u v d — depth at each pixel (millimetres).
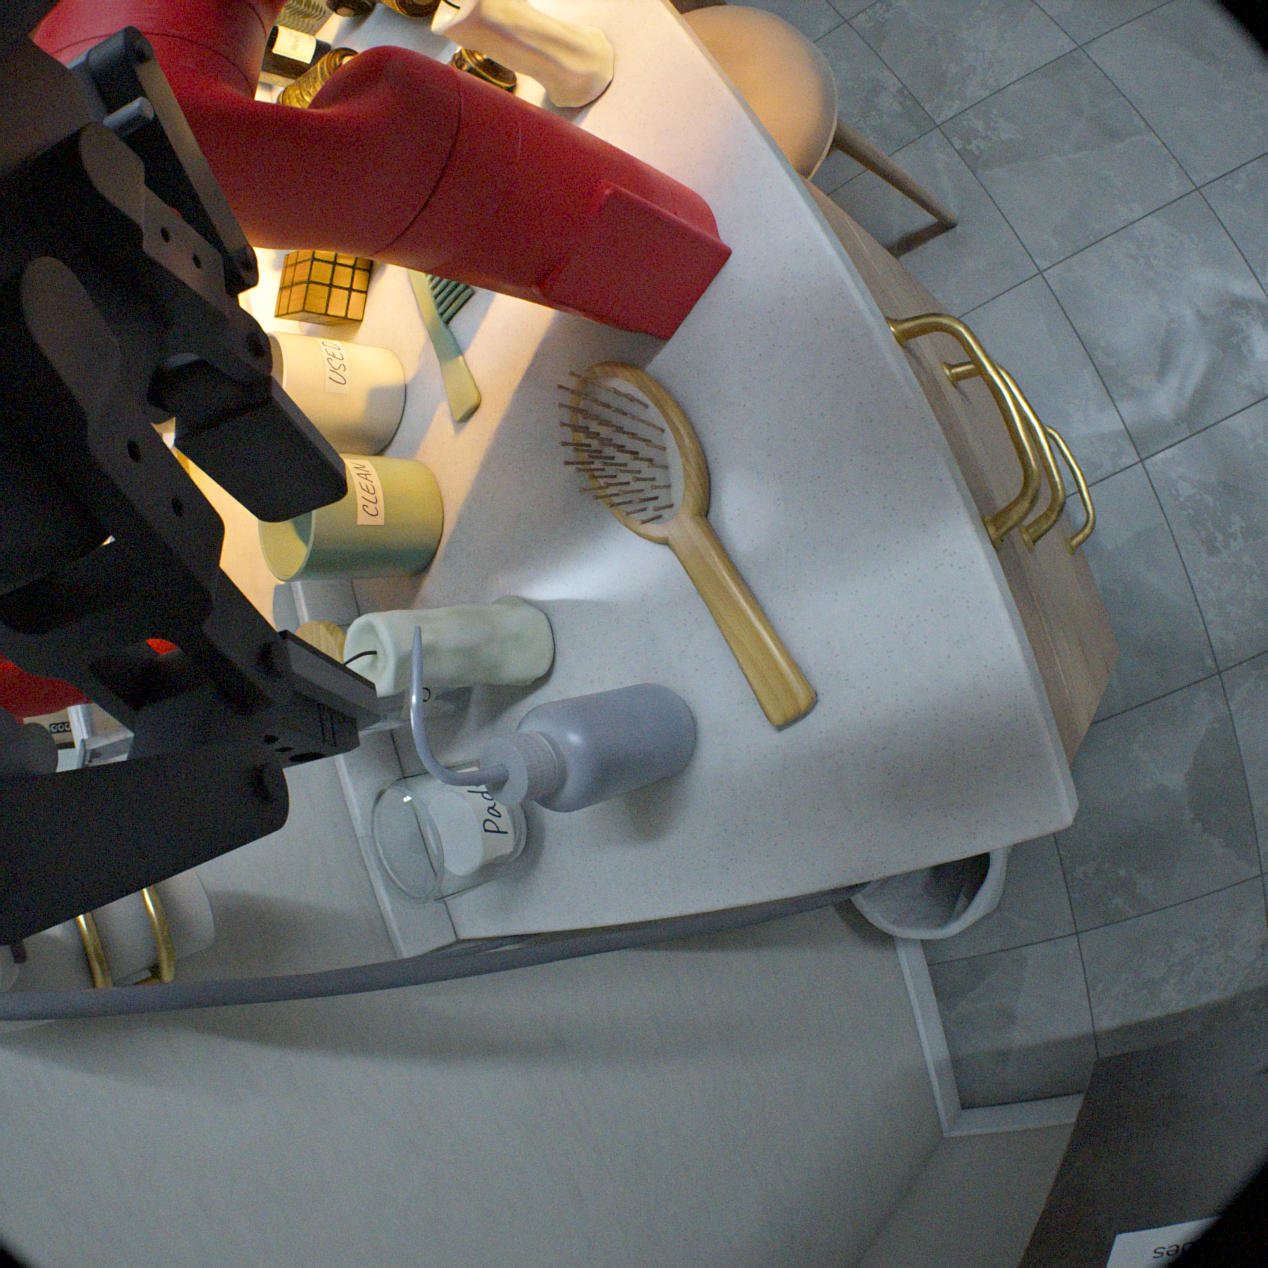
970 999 1000
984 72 873
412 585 553
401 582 562
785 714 352
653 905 424
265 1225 353
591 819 451
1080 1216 301
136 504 68
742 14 675
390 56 224
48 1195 266
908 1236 721
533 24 356
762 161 347
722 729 389
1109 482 859
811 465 348
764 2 1101
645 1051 641
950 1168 847
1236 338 705
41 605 81
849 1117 804
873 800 335
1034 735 285
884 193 1025
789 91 655
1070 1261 263
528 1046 563
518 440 473
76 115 69
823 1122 768
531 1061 558
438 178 248
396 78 220
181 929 340
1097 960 867
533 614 454
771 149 347
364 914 520
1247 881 719
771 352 357
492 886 516
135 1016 371
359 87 219
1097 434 864
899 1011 971
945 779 312
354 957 499
